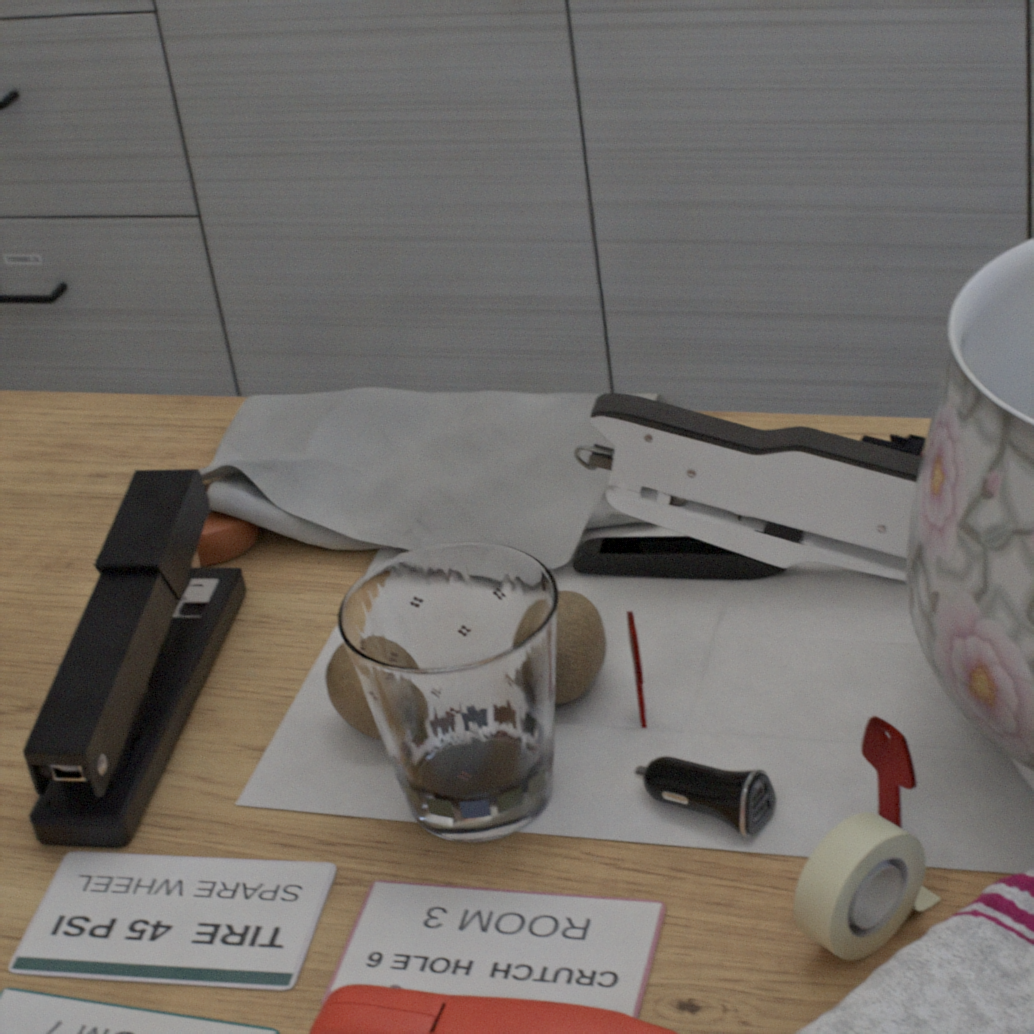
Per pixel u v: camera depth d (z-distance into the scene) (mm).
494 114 2257
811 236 2236
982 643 799
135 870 908
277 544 1119
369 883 886
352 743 966
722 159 2214
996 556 781
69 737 906
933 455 826
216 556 1105
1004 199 2152
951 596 812
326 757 960
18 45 2366
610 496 1024
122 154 2411
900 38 2086
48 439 1250
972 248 2193
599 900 858
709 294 2309
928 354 2277
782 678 967
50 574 1122
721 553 1046
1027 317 890
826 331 2295
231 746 977
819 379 2331
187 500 1017
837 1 2082
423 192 2334
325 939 860
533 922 851
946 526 810
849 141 2164
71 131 2412
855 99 2136
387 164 2326
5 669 1052
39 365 2619
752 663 980
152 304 2520
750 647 990
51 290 2549
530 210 2311
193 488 1025
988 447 778
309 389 2527
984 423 780
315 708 992
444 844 901
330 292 2442
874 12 2078
